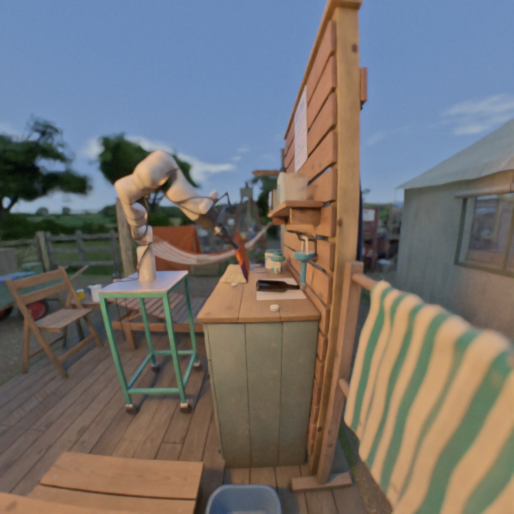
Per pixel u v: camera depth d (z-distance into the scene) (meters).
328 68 0.476
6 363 1.336
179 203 0.509
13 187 9.515
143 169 0.431
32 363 1.373
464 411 0.192
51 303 2.639
